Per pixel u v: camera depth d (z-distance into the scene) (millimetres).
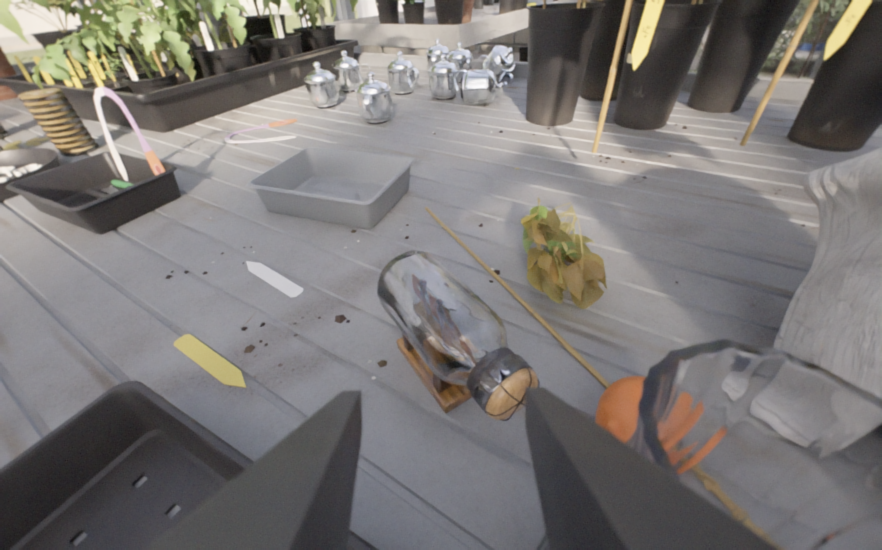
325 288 450
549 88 813
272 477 61
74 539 255
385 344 378
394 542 245
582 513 60
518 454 286
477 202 600
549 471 77
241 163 779
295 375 353
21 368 375
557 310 403
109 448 287
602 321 388
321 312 418
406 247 516
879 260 230
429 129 892
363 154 645
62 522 260
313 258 500
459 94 1133
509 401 242
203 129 977
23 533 252
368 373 354
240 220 590
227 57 1073
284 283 459
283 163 630
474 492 267
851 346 240
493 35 2573
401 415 316
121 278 485
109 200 564
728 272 439
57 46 822
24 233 590
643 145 753
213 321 415
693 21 674
